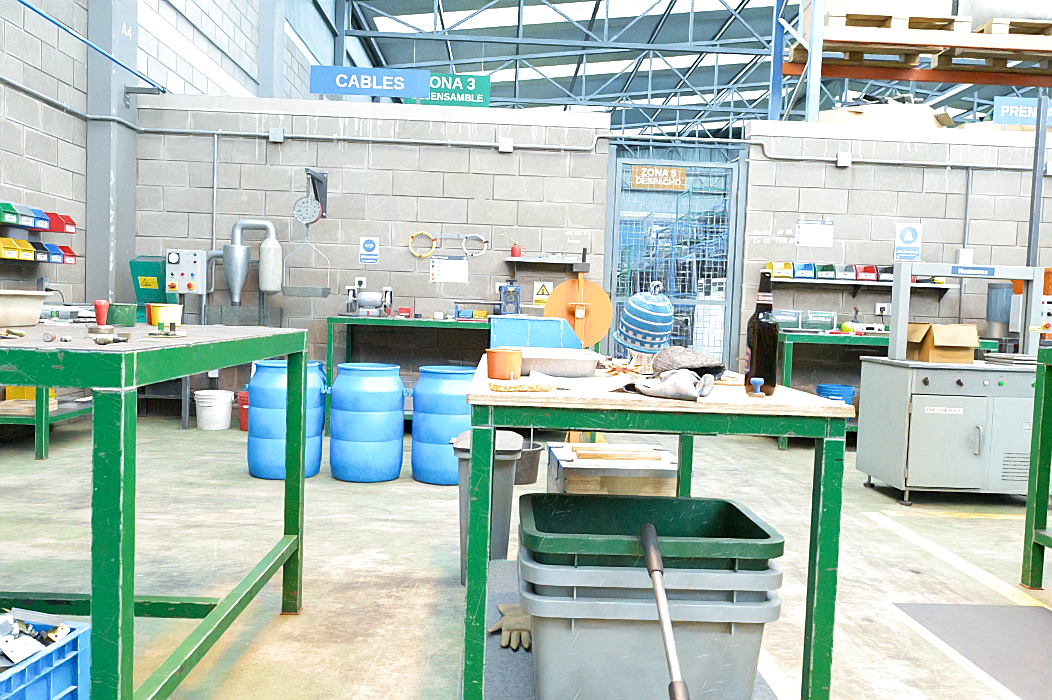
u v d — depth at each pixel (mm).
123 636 1326
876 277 6403
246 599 1996
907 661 2332
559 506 1827
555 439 6061
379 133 6434
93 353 1290
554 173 6485
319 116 6419
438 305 6519
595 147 6486
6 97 5045
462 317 6314
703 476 4886
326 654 2233
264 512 3687
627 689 1550
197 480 4273
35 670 1360
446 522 3634
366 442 4336
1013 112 6618
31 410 4716
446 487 4331
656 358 1696
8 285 5137
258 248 6458
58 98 5627
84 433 5555
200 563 2952
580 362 1786
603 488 2660
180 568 2890
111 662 1318
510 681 1737
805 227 6556
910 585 3007
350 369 4350
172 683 1551
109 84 5990
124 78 6129
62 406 5102
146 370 1376
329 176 6443
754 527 1651
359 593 2709
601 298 4471
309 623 2443
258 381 4345
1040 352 2999
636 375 1847
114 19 5977
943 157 6557
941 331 4349
